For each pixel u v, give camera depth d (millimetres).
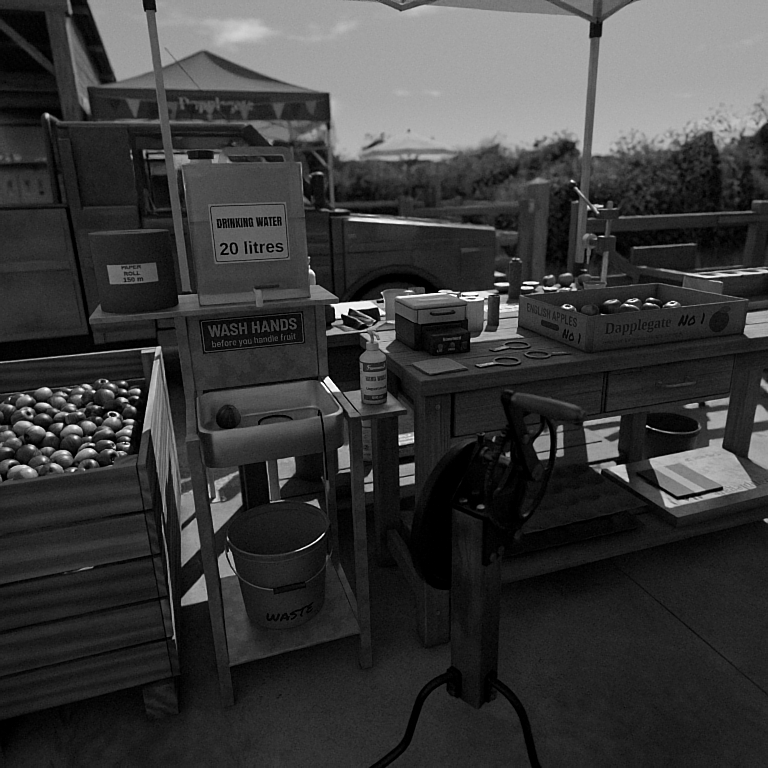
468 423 1648
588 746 1495
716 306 1837
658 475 2367
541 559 1949
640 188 8281
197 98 6025
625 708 1601
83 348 4002
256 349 1765
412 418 3665
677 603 1995
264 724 1581
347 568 2225
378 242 3986
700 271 4093
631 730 1536
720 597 2018
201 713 1620
